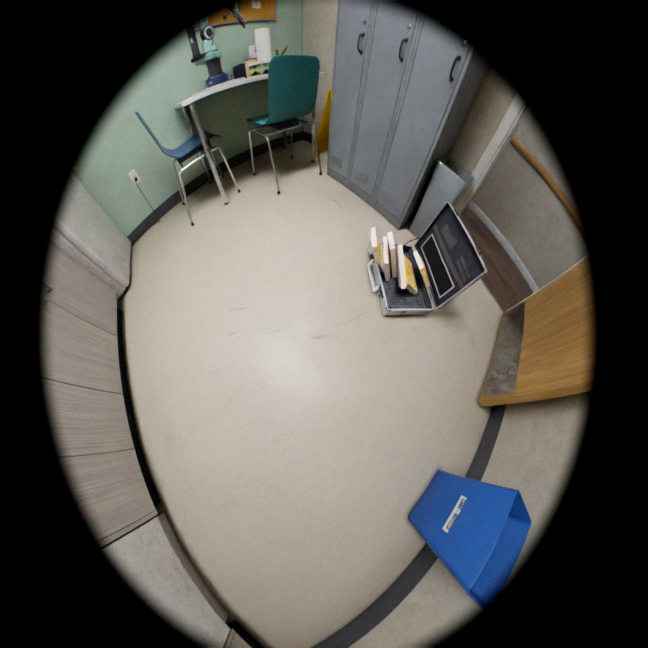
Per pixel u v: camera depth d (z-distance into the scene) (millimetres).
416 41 238
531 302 594
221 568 400
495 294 967
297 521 519
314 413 671
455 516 337
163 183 940
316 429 650
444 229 694
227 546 447
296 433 641
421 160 638
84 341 361
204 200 1152
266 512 523
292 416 663
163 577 212
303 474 588
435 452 614
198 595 260
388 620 262
